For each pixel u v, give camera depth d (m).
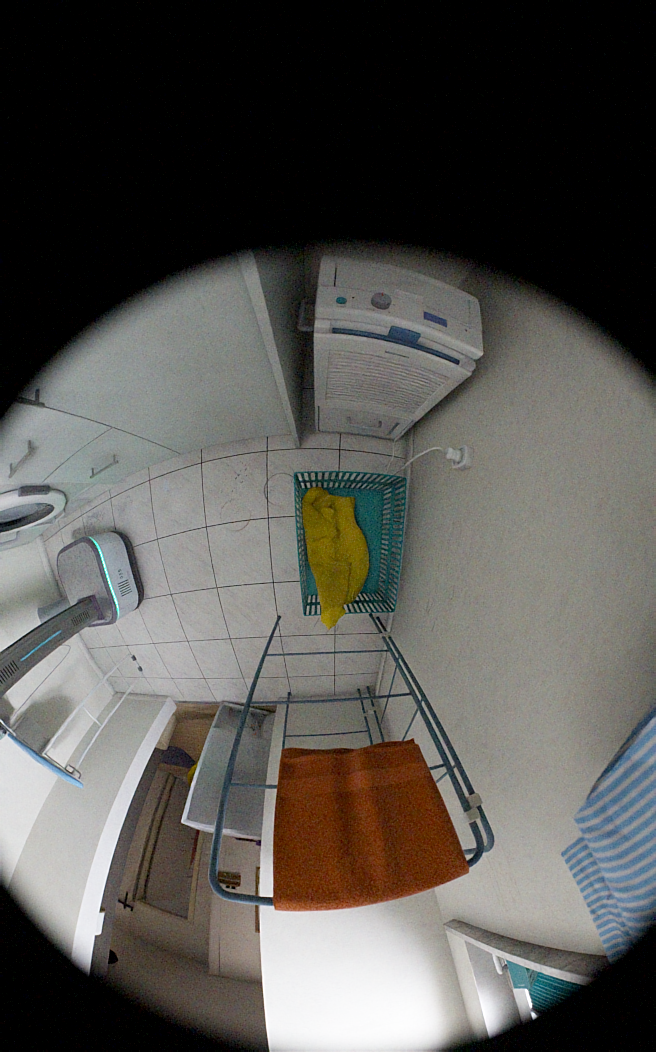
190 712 1.297
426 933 0.246
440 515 0.490
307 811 0.270
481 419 0.215
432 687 0.633
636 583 0.078
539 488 0.179
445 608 0.542
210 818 0.629
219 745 0.969
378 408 0.329
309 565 0.833
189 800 0.645
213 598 0.846
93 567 0.398
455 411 0.268
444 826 0.240
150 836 1.224
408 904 0.361
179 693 1.169
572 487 0.123
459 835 0.383
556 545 0.186
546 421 0.099
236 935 0.560
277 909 0.131
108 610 0.515
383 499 0.694
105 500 0.403
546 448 0.129
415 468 0.558
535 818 0.190
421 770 0.341
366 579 0.904
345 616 1.007
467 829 0.360
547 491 0.167
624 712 0.097
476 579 0.398
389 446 0.558
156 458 0.336
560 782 0.170
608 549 0.106
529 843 0.178
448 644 0.538
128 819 0.652
